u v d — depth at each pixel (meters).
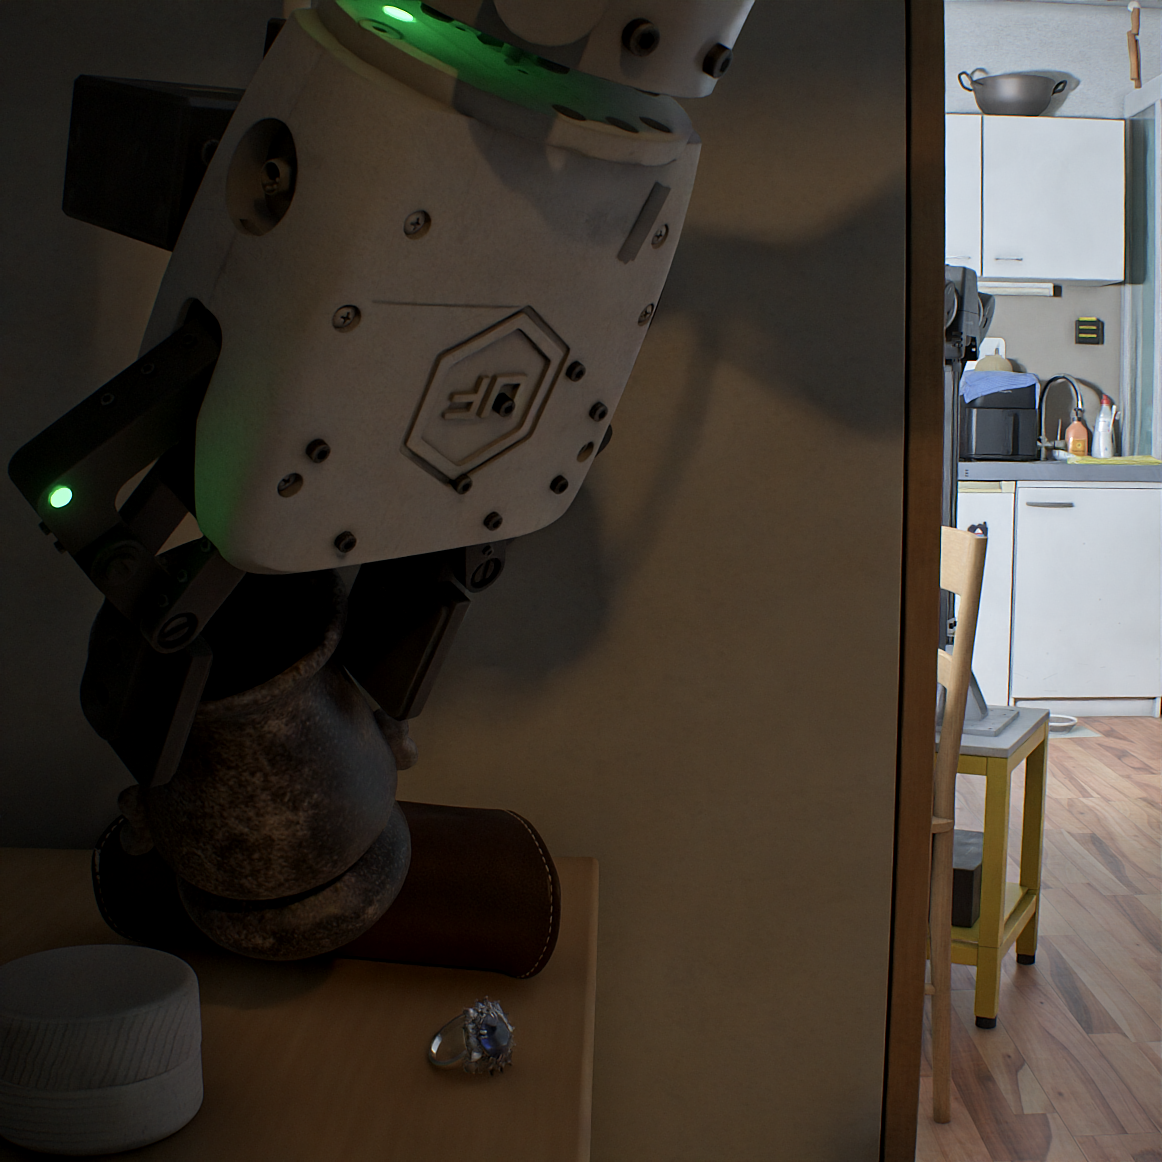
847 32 0.645
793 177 0.653
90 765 0.688
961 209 5.140
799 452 0.667
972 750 2.434
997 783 2.421
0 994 0.388
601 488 0.670
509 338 0.299
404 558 0.379
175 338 0.283
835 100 0.649
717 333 0.662
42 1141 0.378
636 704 0.681
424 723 0.684
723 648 0.678
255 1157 0.387
